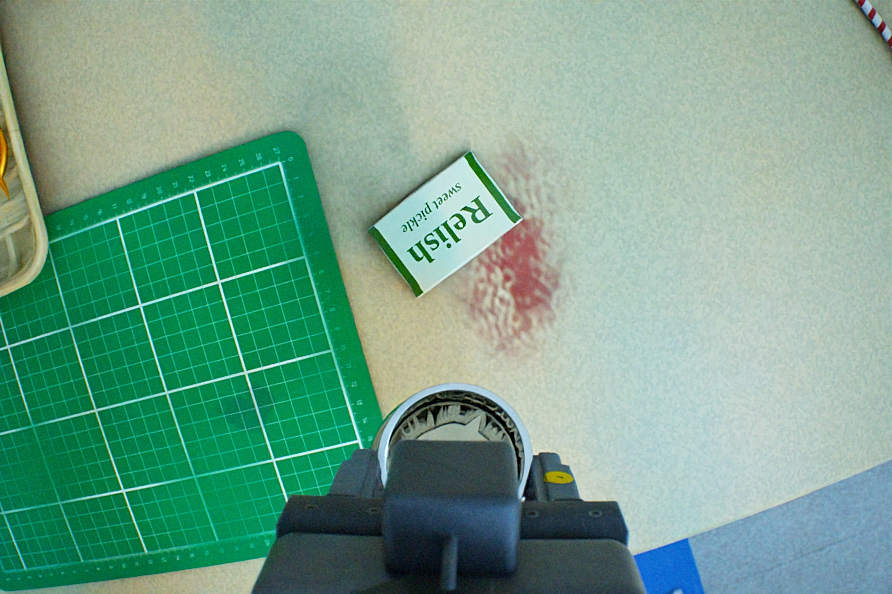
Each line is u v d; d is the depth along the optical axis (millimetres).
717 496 394
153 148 400
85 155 404
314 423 405
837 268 375
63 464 423
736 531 1324
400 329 399
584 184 383
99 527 425
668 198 380
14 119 388
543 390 396
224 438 411
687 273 383
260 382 405
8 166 406
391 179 391
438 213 385
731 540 1327
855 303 376
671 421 392
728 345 385
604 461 397
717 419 389
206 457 413
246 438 410
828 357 380
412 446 198
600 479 398
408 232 387
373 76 386
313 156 393
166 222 401
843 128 367
